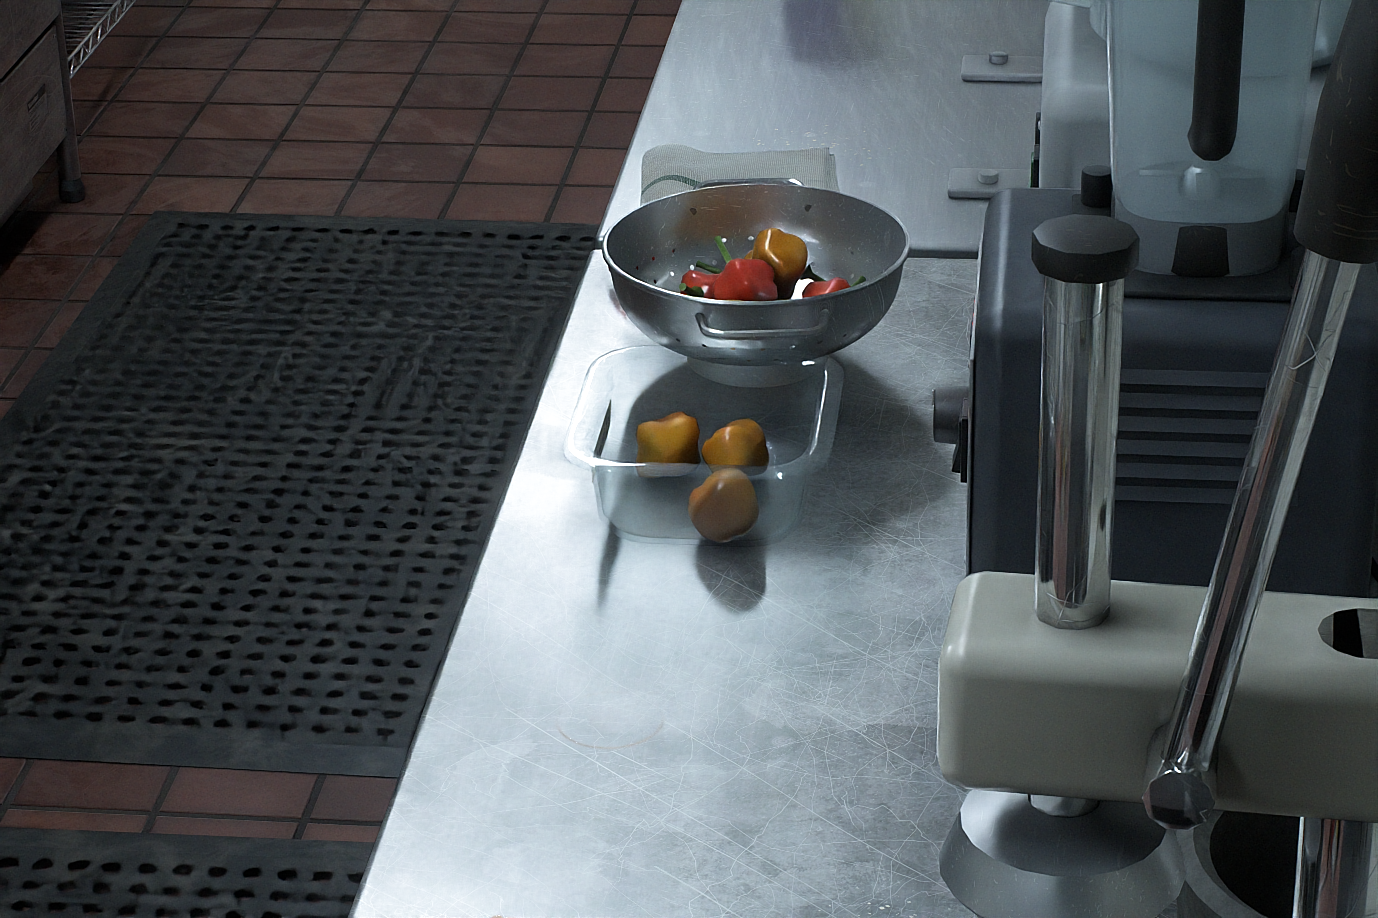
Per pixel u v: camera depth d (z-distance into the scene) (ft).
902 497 6.358
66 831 10.670
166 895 10.331
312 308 14.455
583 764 5.489
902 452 6.537
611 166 16.039
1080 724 3.233
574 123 16.599
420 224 15.333
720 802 5.373
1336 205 2.818
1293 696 3.175
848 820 5.315
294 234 15.245
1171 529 5.648
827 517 6.288
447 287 14.636
